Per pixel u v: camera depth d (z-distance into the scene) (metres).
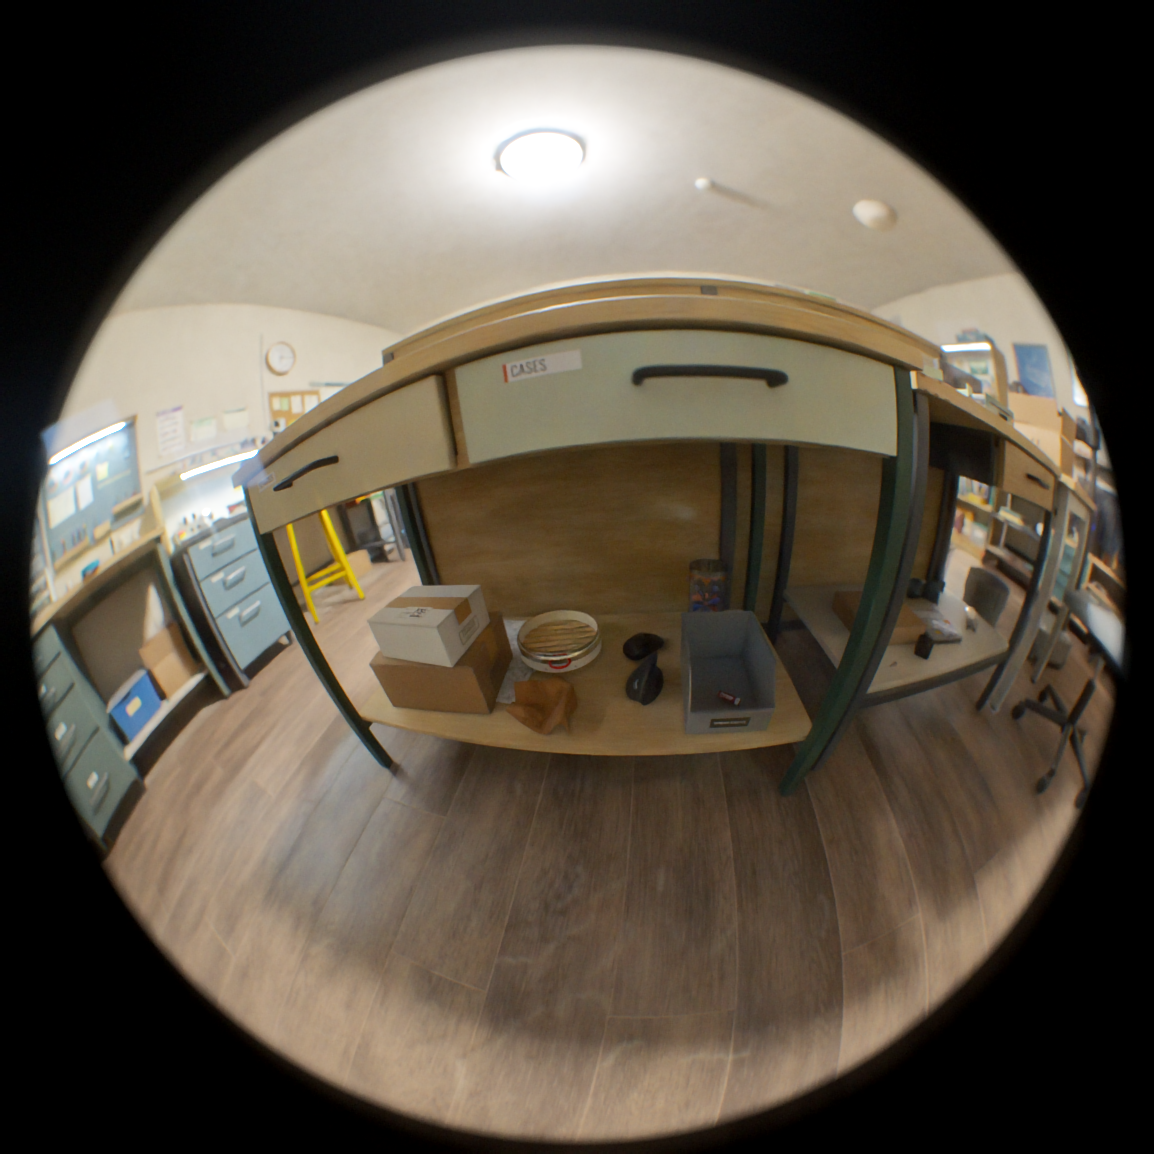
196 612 0.851
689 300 0.171
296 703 0.873
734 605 0.863
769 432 0.223
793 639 0.913
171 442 0.594
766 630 0.842
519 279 2.087
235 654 0.893
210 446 0.912
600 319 0.192
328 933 0.227
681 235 1.364
